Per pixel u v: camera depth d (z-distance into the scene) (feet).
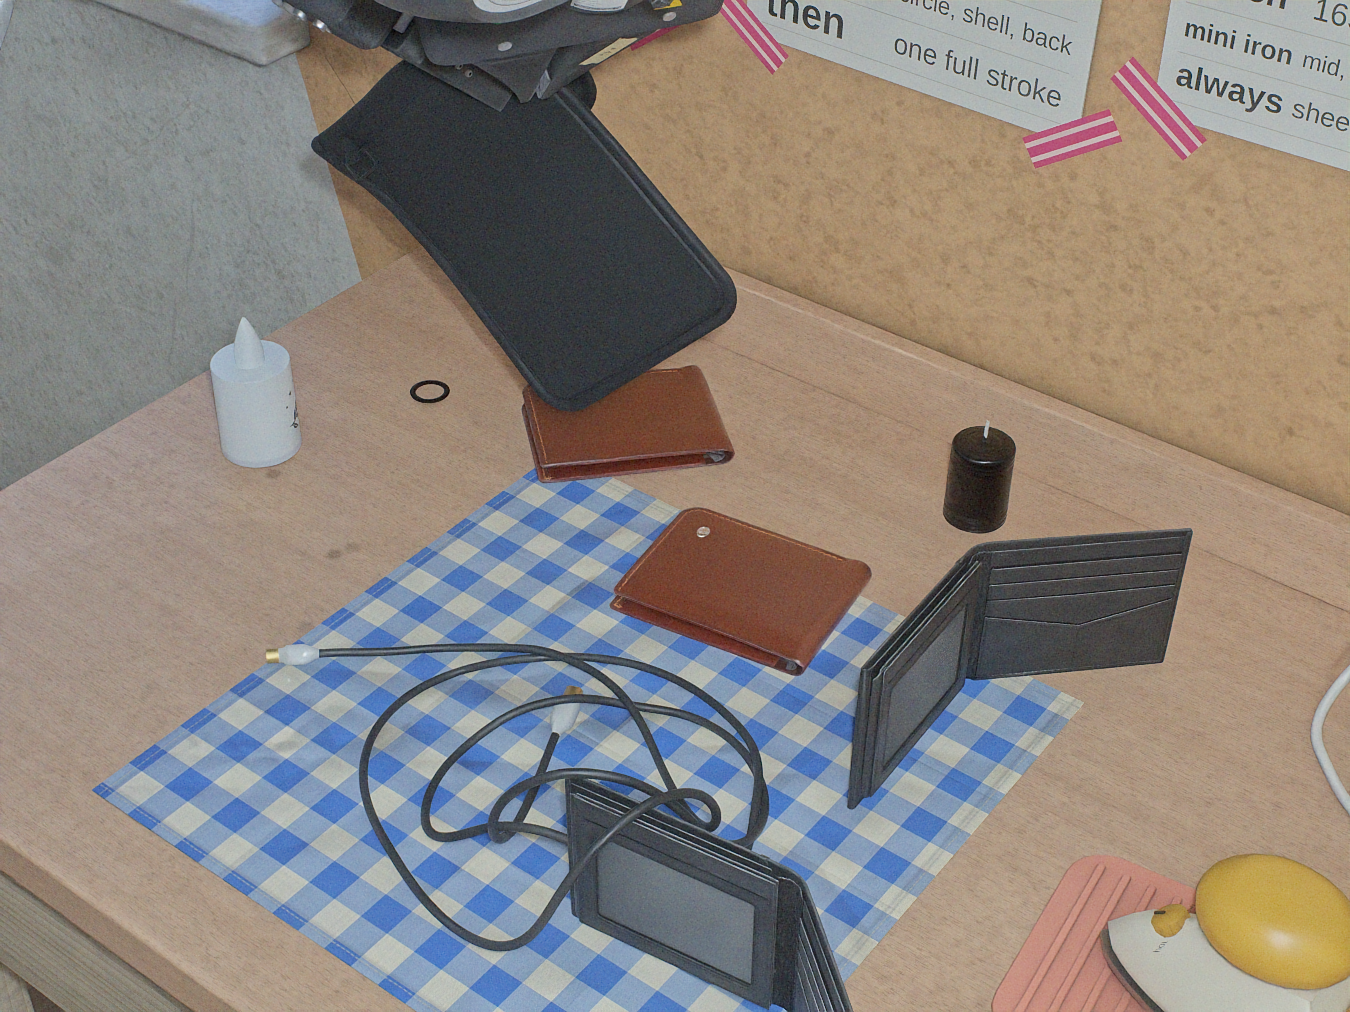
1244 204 3.191
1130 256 3.373
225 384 3.572
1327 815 3.016
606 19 2.529
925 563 3.485
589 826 2.656
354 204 4.623
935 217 3.590
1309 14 2.958
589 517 3.569
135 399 5.699
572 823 2.683
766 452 3.741
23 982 3.903
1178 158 3.223
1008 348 3.634
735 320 3.960
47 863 2.902
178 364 5.459
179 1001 3.021
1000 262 3.549
